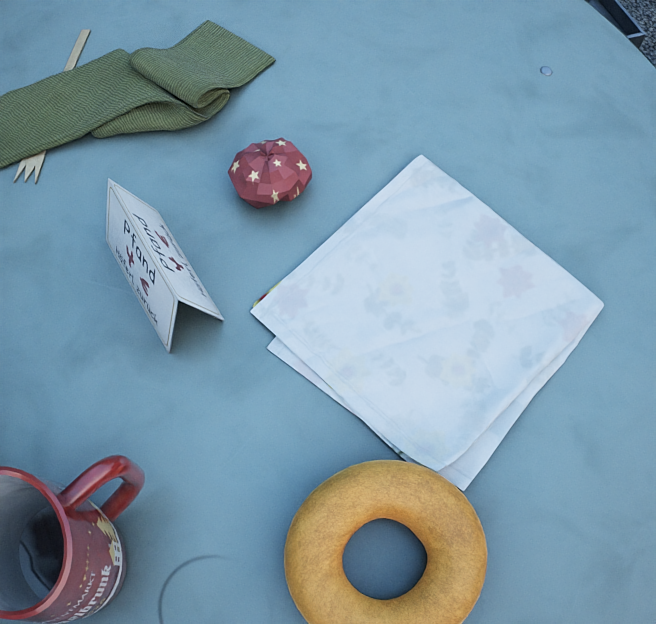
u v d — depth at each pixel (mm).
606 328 429
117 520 382
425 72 501
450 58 507
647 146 482
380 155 473
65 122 477
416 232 447
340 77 498
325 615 338
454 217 451
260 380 415
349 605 340
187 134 479
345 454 400
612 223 457
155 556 376
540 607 367
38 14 528
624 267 445
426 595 343
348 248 442
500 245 441
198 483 392
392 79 498
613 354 423
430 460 385
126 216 395
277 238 449
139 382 413
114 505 359
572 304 428
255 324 428
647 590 369
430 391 409
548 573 374
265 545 380
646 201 464
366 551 379
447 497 360
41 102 485
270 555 378
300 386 414
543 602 368
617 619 363
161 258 393
